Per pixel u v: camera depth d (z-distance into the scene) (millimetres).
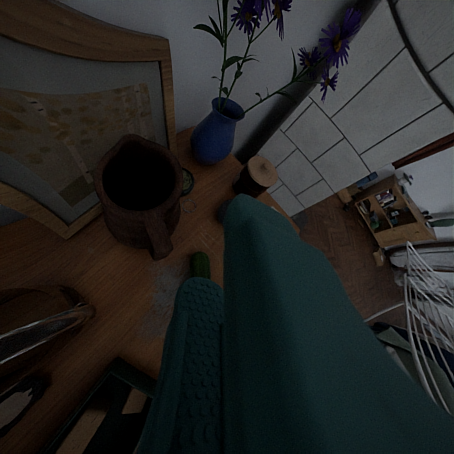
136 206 331
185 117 433
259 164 386
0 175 165
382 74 472
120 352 247
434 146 1588
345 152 695
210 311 82
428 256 2178
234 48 314
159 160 221
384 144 563
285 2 211
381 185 2051
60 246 256
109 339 247
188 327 69
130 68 192
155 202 342
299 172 941
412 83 458
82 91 171
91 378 222
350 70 500
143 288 302
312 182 926
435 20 417
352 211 2511
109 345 244
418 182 1874
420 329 2512
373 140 580
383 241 2372
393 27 437
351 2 572
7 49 140
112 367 209
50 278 237
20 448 197
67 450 190
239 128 832
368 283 2195
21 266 228
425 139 499
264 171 379
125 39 171
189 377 52
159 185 293
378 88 489
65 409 209
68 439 191
